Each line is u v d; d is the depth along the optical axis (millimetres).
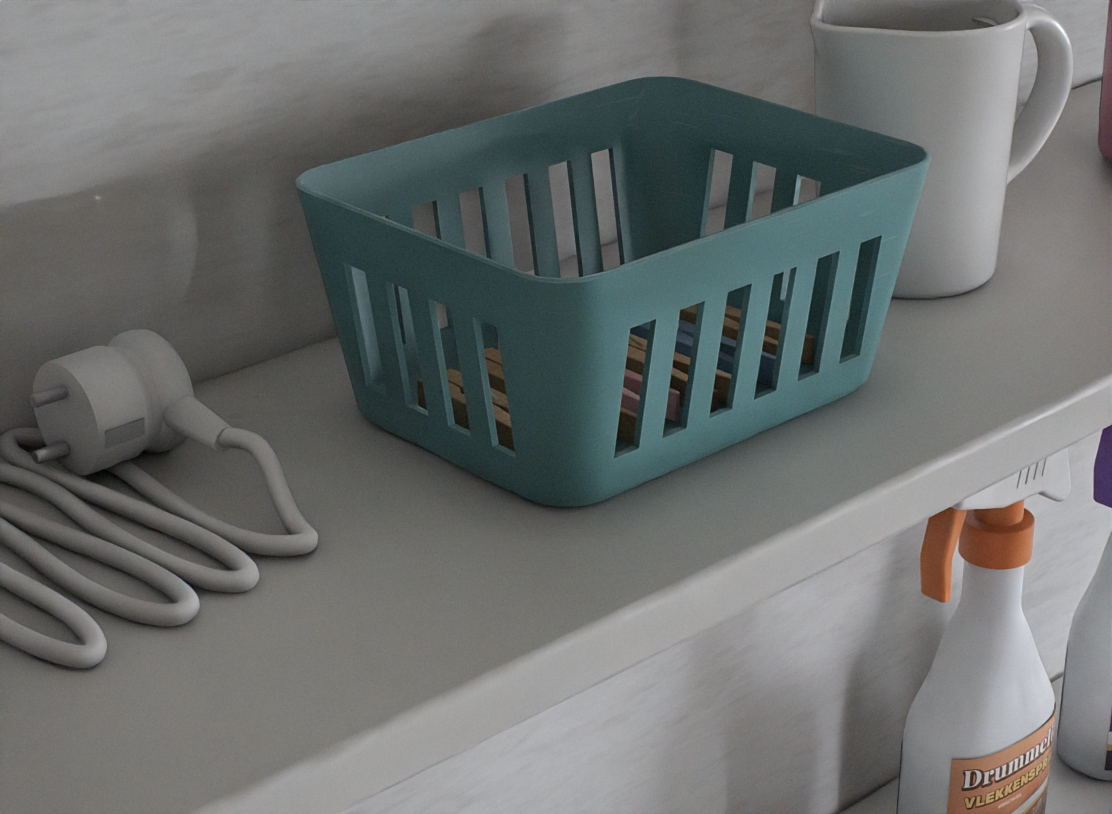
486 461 670
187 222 729
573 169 772
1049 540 1170
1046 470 992
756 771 1049
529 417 643
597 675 606
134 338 683
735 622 1002
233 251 746
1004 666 1009
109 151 700
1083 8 1044
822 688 1066
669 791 1007
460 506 664
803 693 1056
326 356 767
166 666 582
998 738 1013
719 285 654
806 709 1062
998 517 987
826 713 1075
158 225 722
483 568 629
